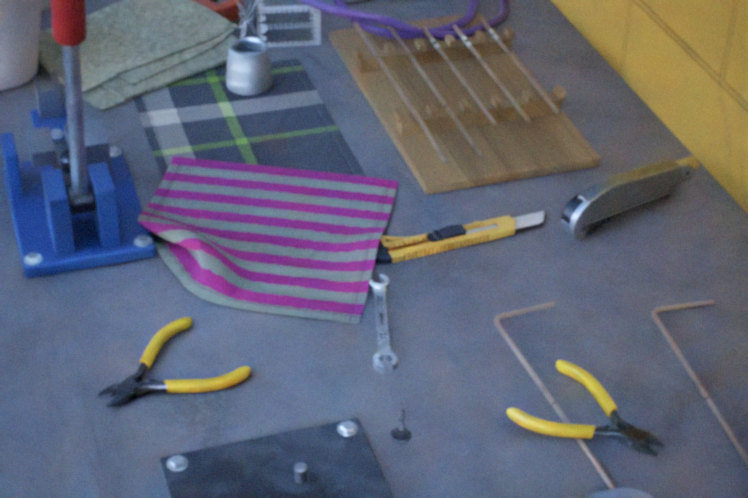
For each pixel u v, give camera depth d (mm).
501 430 1163
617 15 1625
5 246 1348
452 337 1256
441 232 1363
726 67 1417
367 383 1205
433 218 1402
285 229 1377
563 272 1337
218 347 1238
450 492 1105
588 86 1620
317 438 1133
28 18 1533
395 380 1209
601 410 1185
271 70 1630
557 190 1448
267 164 1471
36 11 1541
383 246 1348
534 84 1552
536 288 1316
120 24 1686
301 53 1666
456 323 1272
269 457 1114
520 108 1508
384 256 1336
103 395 1176
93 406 1174
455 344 1249
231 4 1715
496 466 1129
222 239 1359
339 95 1590
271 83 1595
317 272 1324
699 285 1326
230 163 1469
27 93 1577
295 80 1612
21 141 1498
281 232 1373
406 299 1298
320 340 1249
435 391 1199
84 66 1607
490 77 1607
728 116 1428
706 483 1120
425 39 1676
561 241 1377
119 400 1169
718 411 1181
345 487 1090
